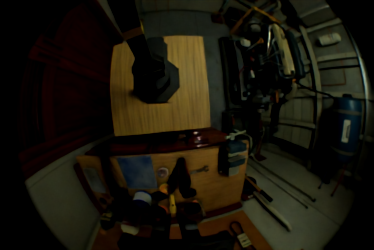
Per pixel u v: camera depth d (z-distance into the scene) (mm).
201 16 1206
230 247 70
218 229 437
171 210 494
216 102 1442
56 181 171
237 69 1170
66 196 199
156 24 1111
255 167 1086
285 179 702
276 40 622
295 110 948
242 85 1177
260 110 1154
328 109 488
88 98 662
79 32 307
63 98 354
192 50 434
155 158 480
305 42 503
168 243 64
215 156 538
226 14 1171
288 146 960
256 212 507
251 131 1543
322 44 303
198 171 523
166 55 408
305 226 184
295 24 508
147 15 1043
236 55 1117
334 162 371
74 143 407
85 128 613
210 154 531
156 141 779
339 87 302
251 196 662
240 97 1219
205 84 467
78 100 527
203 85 466
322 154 555
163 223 107
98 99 826
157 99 429
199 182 543
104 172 432
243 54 1162
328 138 495
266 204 500
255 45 812
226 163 478
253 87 1031
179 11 1127
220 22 1254
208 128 1021
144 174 474
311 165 652
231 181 588
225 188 588
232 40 1103
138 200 409
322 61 411
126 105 413
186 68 442
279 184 700
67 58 299
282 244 174
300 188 506
